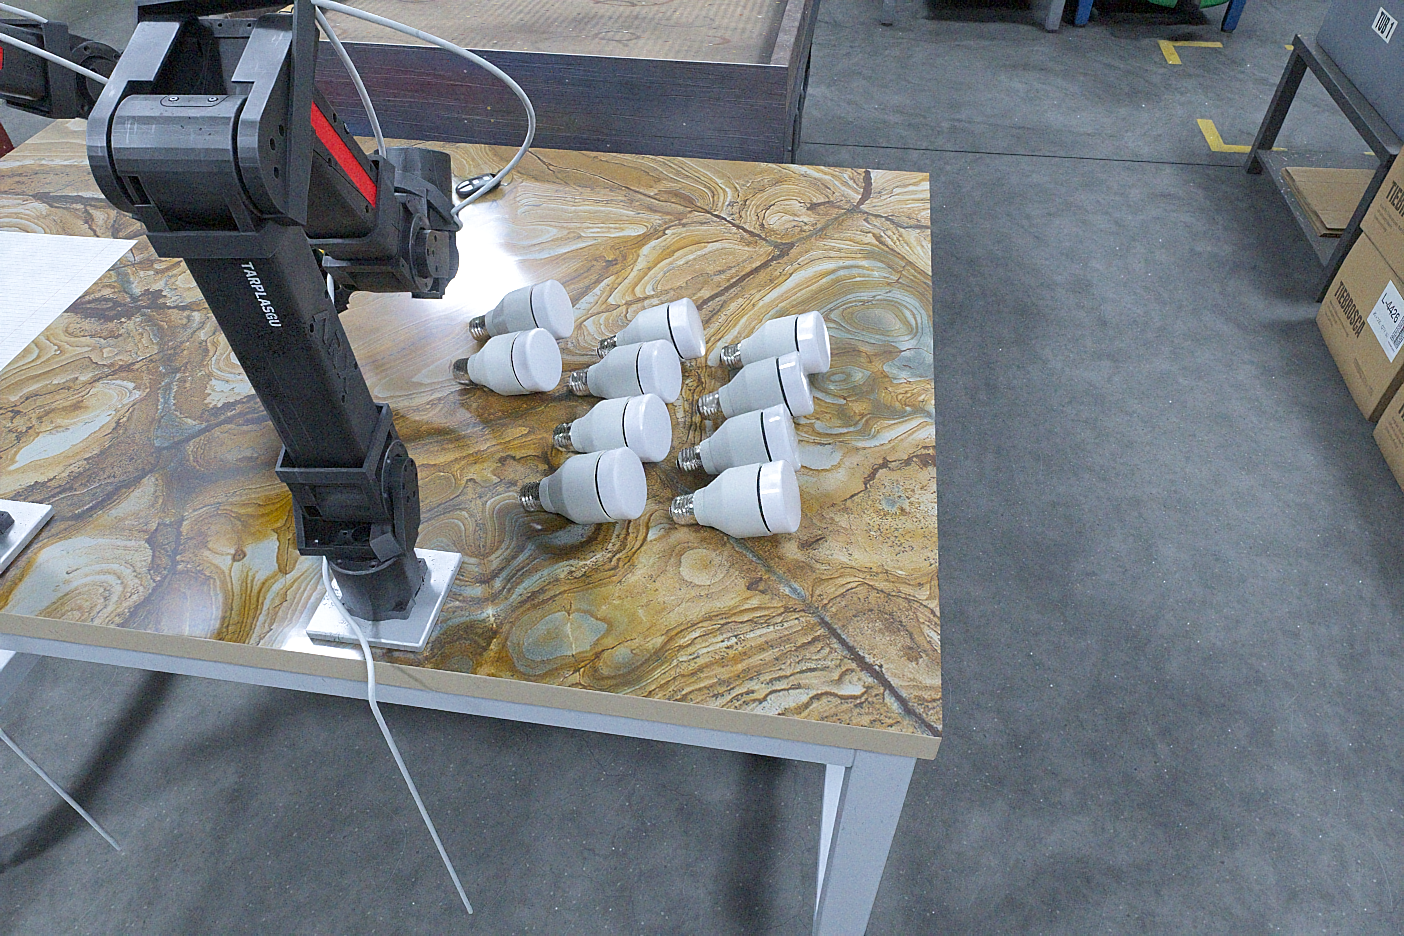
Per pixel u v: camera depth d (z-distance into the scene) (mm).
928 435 885
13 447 888
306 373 571
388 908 1306
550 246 1130
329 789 1431
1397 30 2120
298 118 492
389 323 1022
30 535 802
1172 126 2986
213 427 905
